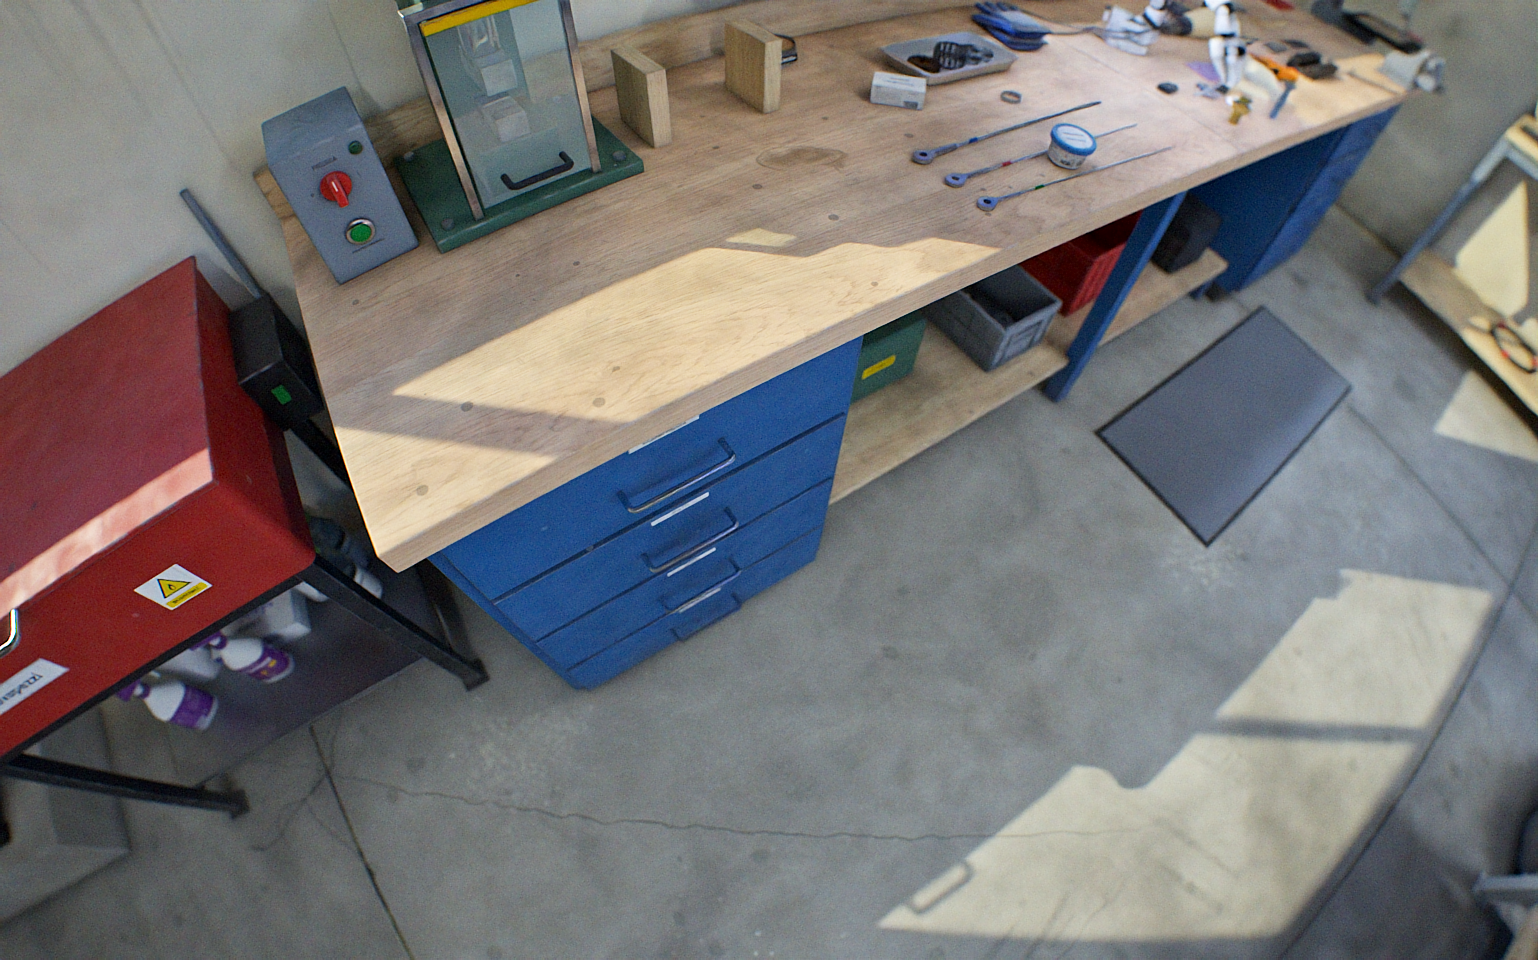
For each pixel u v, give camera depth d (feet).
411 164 2.857
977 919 3.832
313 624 4.236
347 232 2.348
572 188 2.713
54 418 2.082
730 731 4.484
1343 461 5.628
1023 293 5.352
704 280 2.492
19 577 1.721
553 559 2.709
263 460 2.498
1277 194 5.295
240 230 2.757
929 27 3.793
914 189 2.809
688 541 3.323
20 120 1.688
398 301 2.468
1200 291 6.546
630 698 4.589
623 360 2.295
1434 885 3.595
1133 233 4.202
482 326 2.386
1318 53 4.434
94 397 2.130
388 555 1.947
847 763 4.375
